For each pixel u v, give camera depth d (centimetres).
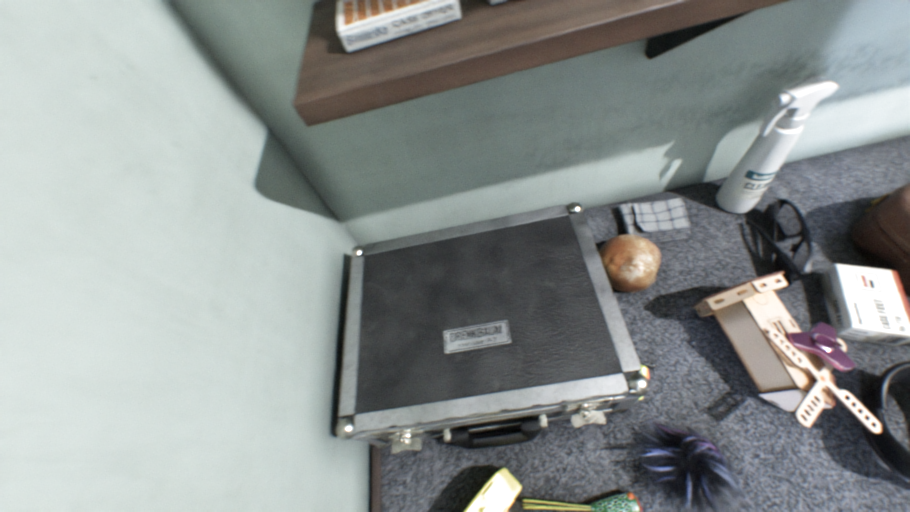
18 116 21.2
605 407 46.3
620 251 58.6
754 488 44.6
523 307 47.8
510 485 45.5
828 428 46.3
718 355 53.1
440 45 27.6
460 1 30.9
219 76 40.2
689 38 37.3
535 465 50.1
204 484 27.7
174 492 25.3
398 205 63.5
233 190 38.3
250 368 35.1
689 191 69.0
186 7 35.9
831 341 44.5
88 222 23.6
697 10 25.6
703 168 66.9
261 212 42.3
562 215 54.4
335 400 49.6
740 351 50.0
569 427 51.8
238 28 38.0
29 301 19.8
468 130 52.6
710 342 54.3
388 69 27.2
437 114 49.7
